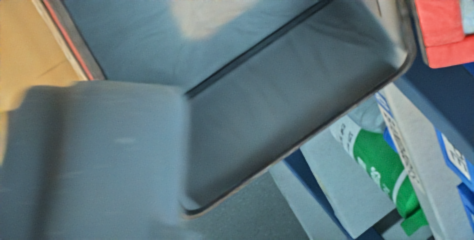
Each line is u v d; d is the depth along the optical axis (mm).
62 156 83
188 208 664
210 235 2487
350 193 1670
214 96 703
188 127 696
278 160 676
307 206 2326
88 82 91
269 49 709
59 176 82
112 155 83
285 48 708
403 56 682
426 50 673
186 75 696
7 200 81
